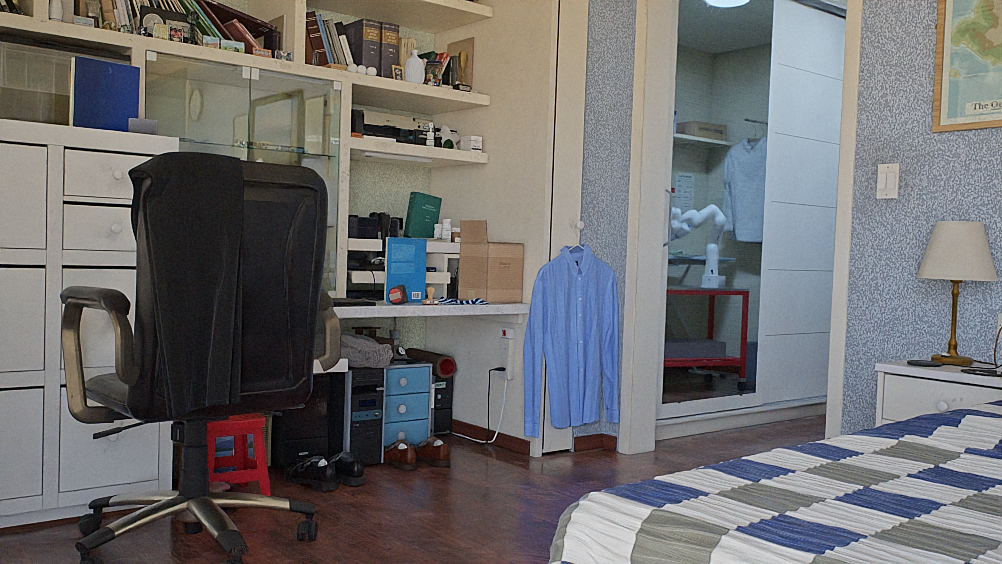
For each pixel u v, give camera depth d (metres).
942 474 1.310
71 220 2.666
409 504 3.053
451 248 4.076
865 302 3.079
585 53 3.869
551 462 3.733
